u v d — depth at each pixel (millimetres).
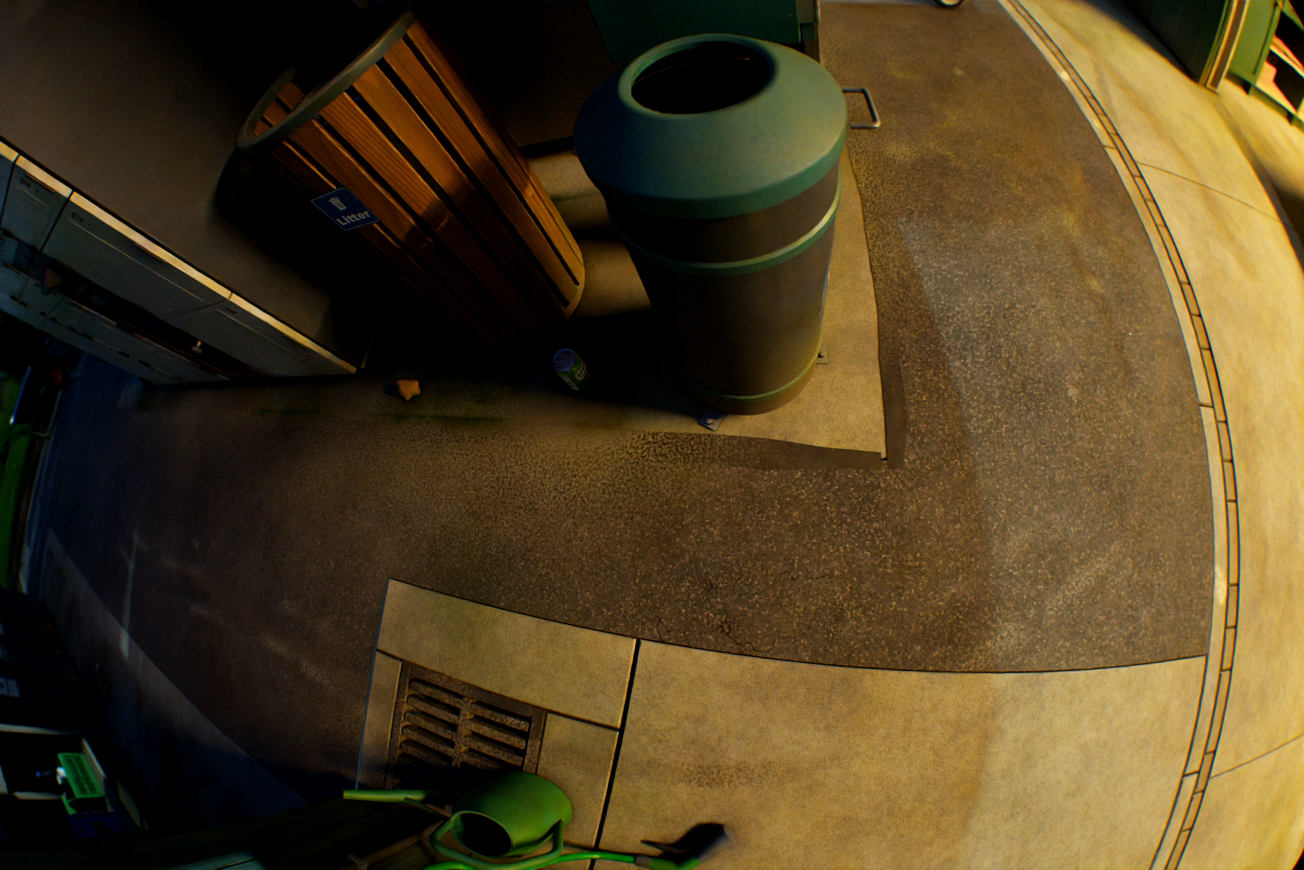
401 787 1010
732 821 735
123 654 1724
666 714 858
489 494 1160
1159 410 568
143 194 669
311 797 1085
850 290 967
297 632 1273
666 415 1052
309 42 1057
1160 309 594
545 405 1177
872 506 829
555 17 925
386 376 1426
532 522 1095
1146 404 589
